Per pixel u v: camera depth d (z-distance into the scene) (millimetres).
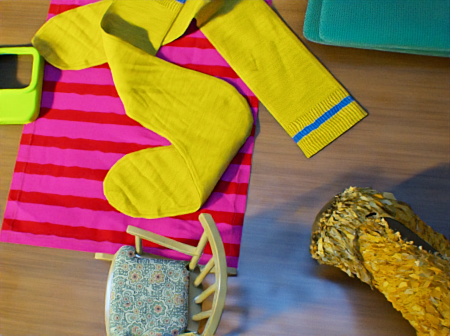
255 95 629
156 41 654
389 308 563
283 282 581
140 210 612
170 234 605
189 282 537
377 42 587
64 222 621
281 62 633
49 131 648
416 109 605
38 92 651
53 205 627
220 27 650
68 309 600
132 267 524
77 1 682
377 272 465
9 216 630
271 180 606
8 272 617
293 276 581
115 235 611
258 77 631
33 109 644
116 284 521
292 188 602
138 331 513
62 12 681
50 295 606
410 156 595
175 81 641
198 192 596
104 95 650
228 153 606
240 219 599
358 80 620
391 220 481
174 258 598
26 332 599
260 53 637
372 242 472
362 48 628
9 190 638
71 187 630
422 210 581
